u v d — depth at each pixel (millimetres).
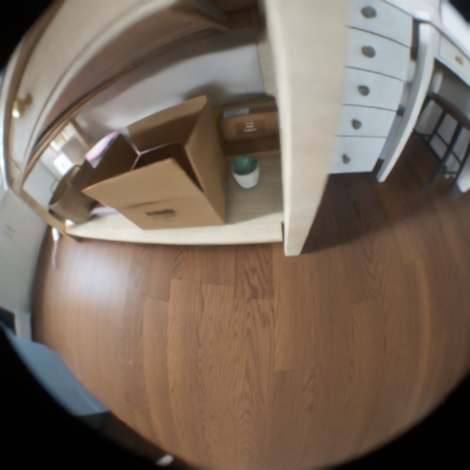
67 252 675
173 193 314
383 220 515
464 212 368
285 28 69
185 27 204
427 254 376
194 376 304
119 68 305
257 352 353
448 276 275
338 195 618
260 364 326
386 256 437
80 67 60
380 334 290
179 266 555
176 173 252
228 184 543
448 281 264
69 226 607
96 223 562
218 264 543
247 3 278
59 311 384
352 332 329
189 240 447
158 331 408
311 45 78
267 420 172
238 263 535
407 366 154
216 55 579
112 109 718
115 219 550
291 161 181
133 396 187
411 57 357
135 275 548
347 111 400
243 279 501
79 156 793
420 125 674
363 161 566
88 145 816
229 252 563
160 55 486
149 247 619
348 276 440
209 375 309
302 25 65
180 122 436
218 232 448
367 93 311
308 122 138
